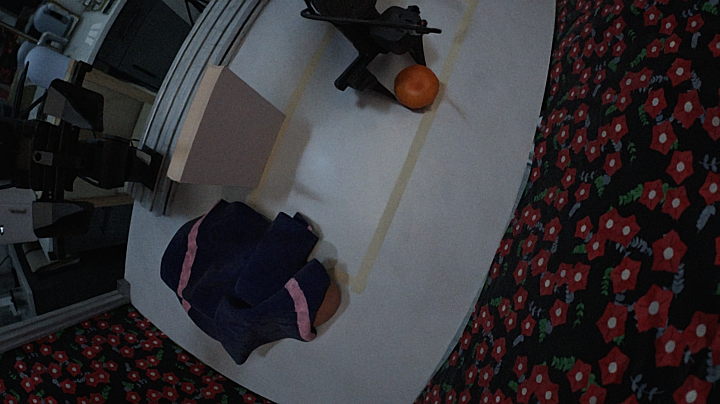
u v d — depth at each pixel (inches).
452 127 15.92
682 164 4.49
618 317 5.10
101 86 15.94
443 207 15.69
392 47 9.89
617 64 8.61
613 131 8.43
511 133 15.91
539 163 14.82
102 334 9.84
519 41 16.25
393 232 15.62
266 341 12.89
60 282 18.69
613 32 8.90
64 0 12.02
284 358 15.17
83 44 17.32
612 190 7.83
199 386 12.60
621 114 7.96
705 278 2.59
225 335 10.50
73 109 3.36
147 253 15.46
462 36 16.22
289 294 11.41
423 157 15.83
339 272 15.49
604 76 9.65
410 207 15.69
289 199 15.70
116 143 9.58
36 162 2.86
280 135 15.87
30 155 2.81
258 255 12.01
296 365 15.15
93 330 9.40
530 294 10.36
